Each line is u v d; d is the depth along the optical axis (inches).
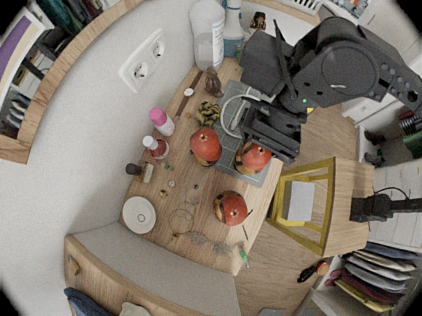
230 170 15.45
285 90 6.17
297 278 38.00
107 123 9.26
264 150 9.71
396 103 20.13
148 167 13.96
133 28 6.56
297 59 4.00
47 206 5.21
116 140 11.05
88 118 7.29
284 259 39.89
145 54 9.00
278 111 6.71
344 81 2.93
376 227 22.61
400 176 18.23
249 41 4.52
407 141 17.09
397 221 15.08
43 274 3.56
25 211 3.31
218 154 12.32
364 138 42.31
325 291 31.58
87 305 4.59
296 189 34.38
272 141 8.35
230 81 17.36
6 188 1.97
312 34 3.66
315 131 47.17
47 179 5.12
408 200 5.17
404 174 16.61
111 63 6.90
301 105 5.90
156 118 12.41
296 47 4.28
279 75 5.04
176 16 9.34
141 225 14.38
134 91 10.31
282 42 4.65
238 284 38.87
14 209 2.44
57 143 5.44
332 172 17.54
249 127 8.35
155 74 12.10
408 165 15.28
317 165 21.72
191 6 9.89
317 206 42.58
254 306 36.55
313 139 46.66
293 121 6.88
